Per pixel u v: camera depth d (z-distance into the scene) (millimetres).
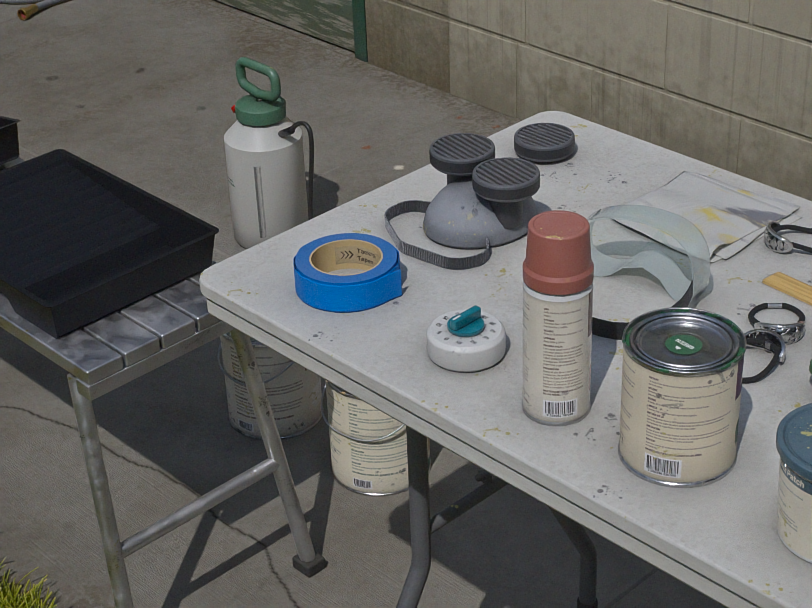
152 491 2689
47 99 4101
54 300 2246
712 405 1406
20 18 4589
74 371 2115
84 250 2315
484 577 2474
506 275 1782
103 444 2809
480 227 1825
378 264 1741
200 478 2715
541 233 1446
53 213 2391
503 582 2462
